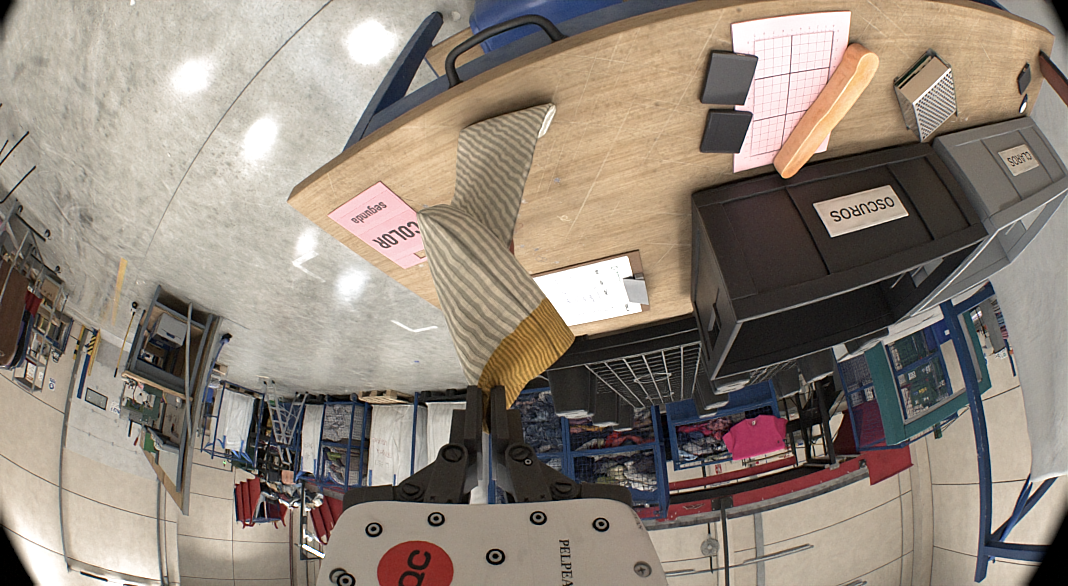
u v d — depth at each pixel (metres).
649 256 0.490
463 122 0.288
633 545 0.076
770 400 2.818
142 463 4.080
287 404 6.266
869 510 4.712
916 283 0.352
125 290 2.007
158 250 1.528
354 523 0.076
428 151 0.314
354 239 0.427
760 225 0.314
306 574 10.073
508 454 0.121
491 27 0.289
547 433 3.690
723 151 0.307
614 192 0.374
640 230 0.435
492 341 0.169
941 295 0.339
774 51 0.209
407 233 0.420
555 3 0.564
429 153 0.316
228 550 7.597
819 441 6.460
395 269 0.496
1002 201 0.142
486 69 0.340
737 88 0.242
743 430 2.799
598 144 0.315
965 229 0.179
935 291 0.297
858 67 0.180
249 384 5.593
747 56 0.214
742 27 0.197
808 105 0.249
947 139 0.214
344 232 0.413
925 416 0.791
